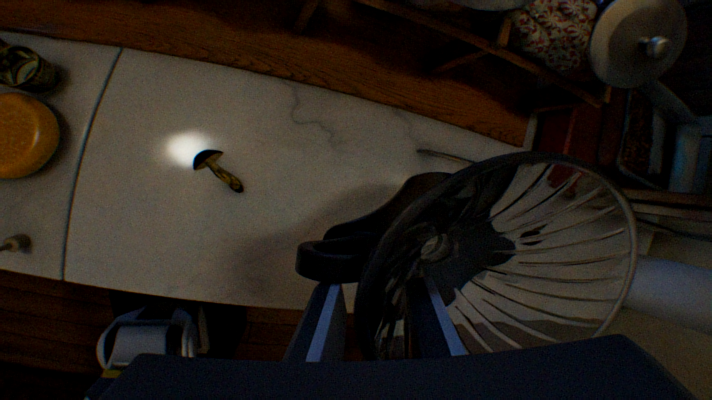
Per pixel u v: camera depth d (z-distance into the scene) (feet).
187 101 1.053
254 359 4.380
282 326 4.434
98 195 1.005
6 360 3.150
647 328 2.034
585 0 1.013
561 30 0.994
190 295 1.168
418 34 1.237
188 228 1.131
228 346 3.659
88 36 0.853
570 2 0.939
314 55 1.126
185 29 0.961
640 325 2.094
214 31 0.995
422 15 0.829
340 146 1.261
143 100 1.001
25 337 3.241
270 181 1.200
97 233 1.023
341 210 1.306
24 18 0.752
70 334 3.466
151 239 1.092
